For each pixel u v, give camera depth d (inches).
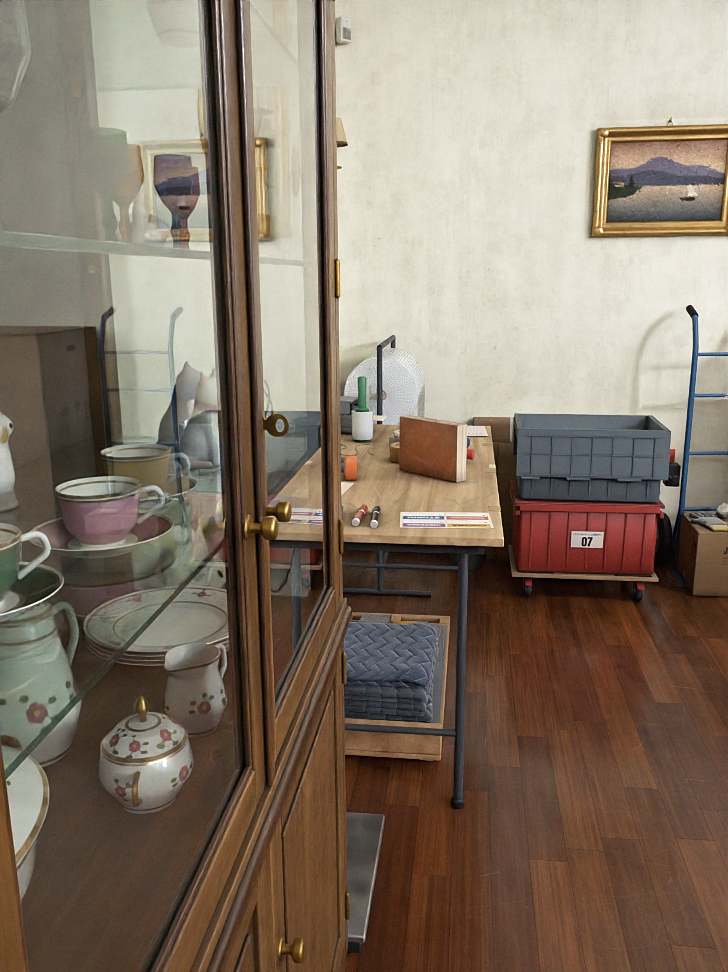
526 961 66.47
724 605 138.00
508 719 102.89
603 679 112.94
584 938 68.73
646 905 72.29
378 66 149.45
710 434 157.45
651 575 138.32
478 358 159.44
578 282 153.93
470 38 146.53
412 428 98.59
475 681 112.64
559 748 96.48
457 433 93.45
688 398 146.40
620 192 148.97
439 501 87.14
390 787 89.32
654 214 149.20
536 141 149.15
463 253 155.23
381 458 108.18
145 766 32.88
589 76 145.63
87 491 32.14
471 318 157.84
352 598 142.21
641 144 146.57
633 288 152.99
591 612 135.53
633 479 133.31
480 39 146.37
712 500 160.32
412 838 81.16
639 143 146.57
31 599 25.34
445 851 79.29
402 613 135.69
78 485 31.91
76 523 29.98
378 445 116.63
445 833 81.86
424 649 101.28
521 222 152.69
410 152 152.21
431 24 146.77
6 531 26.09
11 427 36.15
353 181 154.63
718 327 152.77
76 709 37.68
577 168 149.37
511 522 159.28
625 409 158.30
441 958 66.82
